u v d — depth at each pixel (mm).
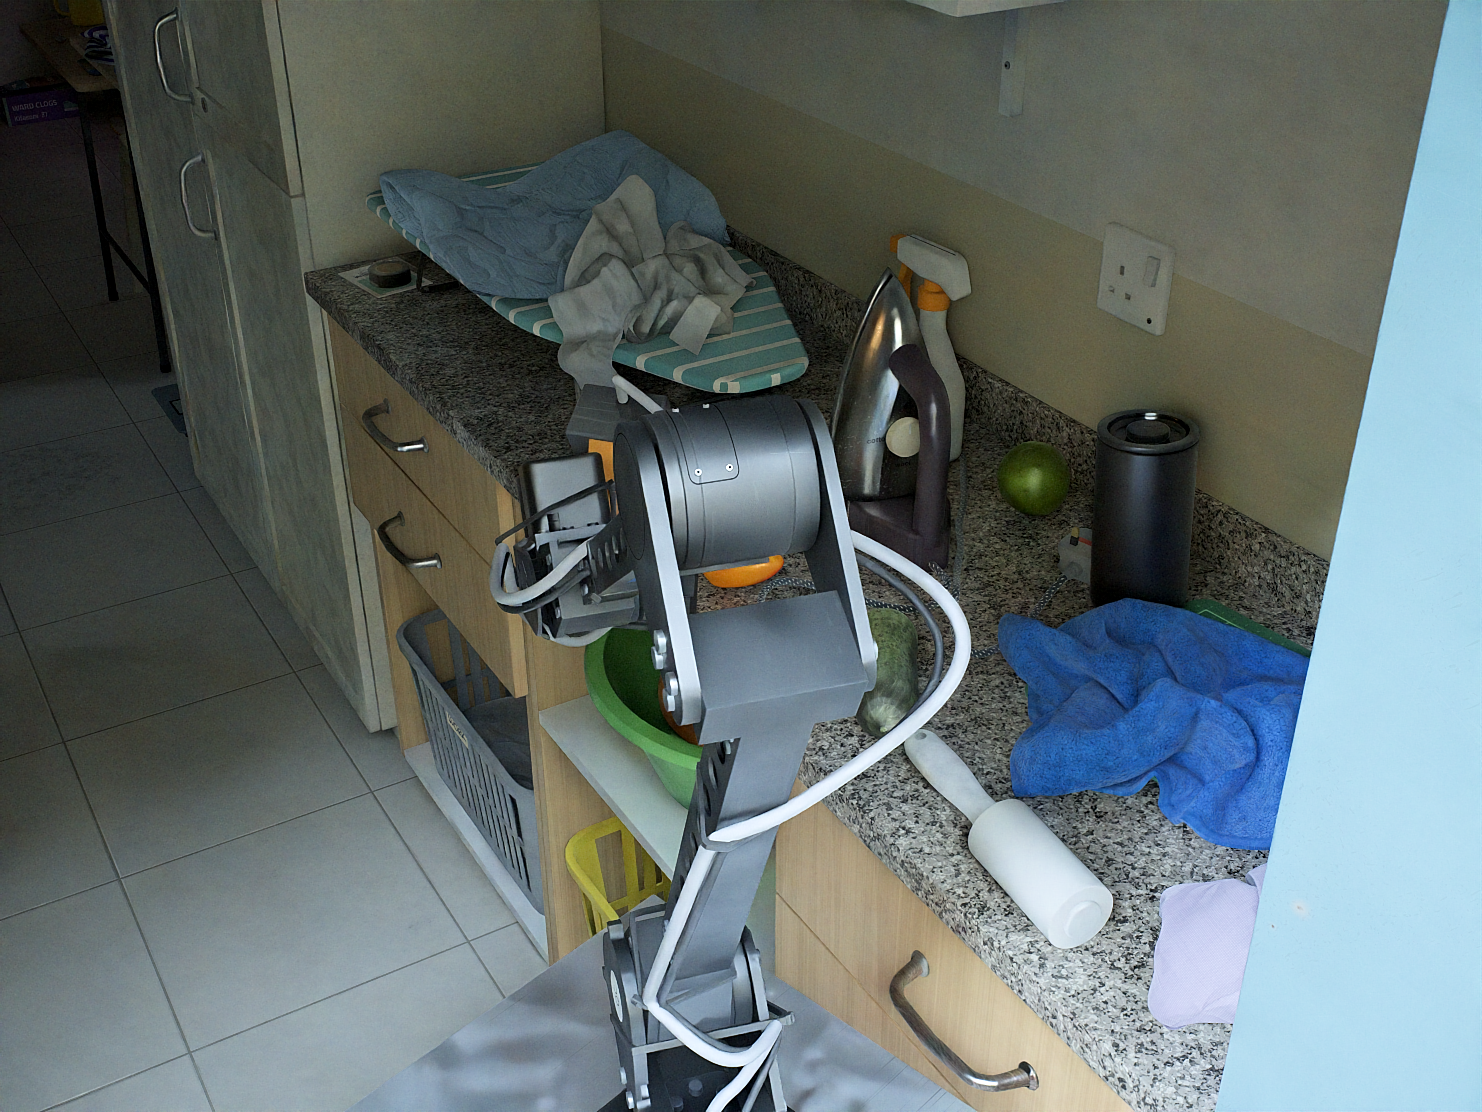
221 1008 2248
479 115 2284
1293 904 708
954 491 1645
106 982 2291
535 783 2037
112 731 2794
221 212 2607
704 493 657
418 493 2068
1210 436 1495
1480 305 549
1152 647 1335
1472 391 561
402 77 2203
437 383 1870
